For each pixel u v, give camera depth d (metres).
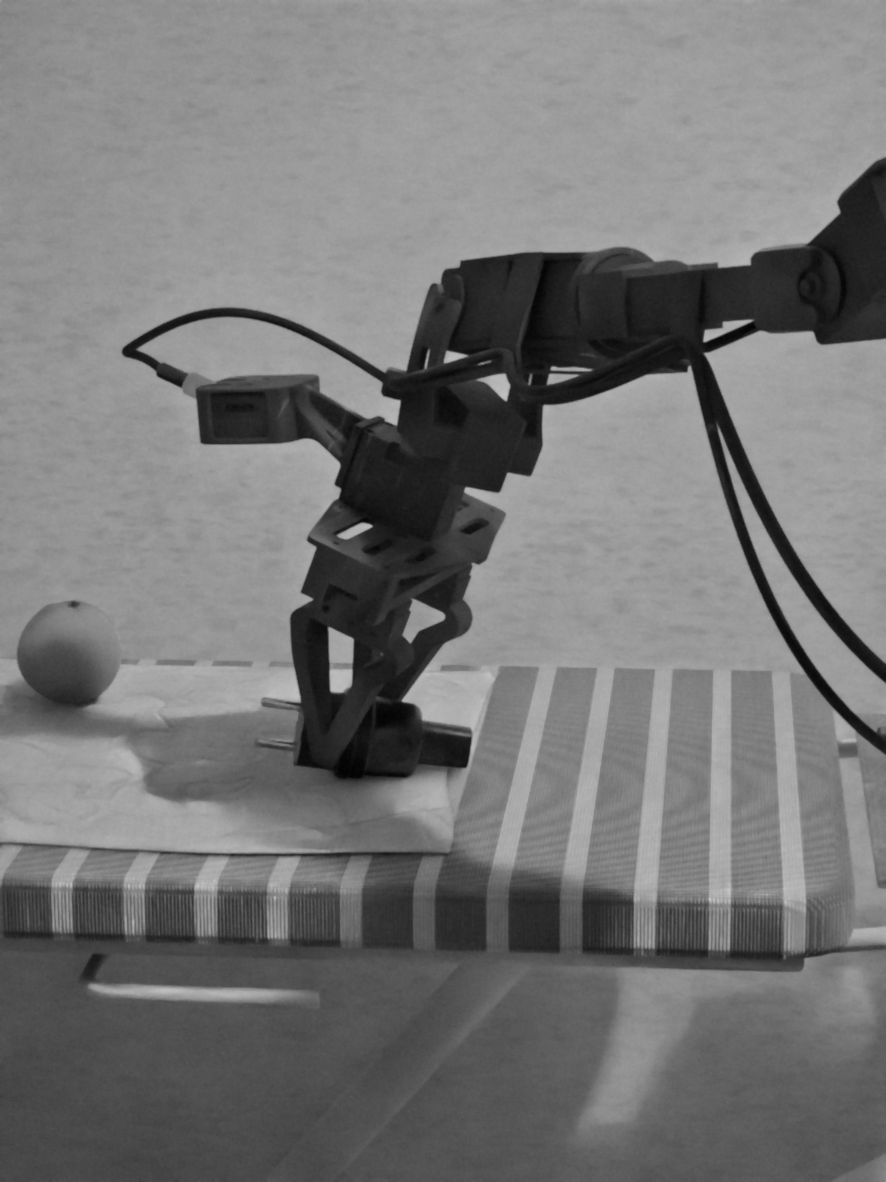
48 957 1.727
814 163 1.581
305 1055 1.726
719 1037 1.700
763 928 1.215
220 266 1.624
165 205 1.619
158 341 1.637
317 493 1.648
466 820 1.312
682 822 1.307
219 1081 1.735
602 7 1.573
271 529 1.655
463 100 1.591
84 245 1.628
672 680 1.535
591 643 1.653
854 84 1.570
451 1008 1.384
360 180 1.606
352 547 1.278
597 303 1.185
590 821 1.309
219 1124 1.741
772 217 1.590
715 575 1.638
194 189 1.615
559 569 1.645
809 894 1.217
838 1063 1.697
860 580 1.631
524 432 1.305
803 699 1.499
